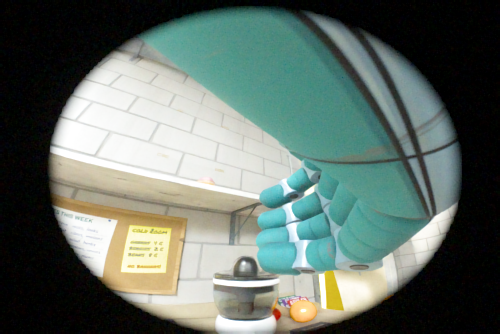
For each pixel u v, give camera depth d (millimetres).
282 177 1094
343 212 73
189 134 857
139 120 736
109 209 504
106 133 625
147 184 474
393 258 1423
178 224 604
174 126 829
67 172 405
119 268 437
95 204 487
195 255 596
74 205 448
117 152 618
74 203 450
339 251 60
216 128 985
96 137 595
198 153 830
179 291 504
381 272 1593
